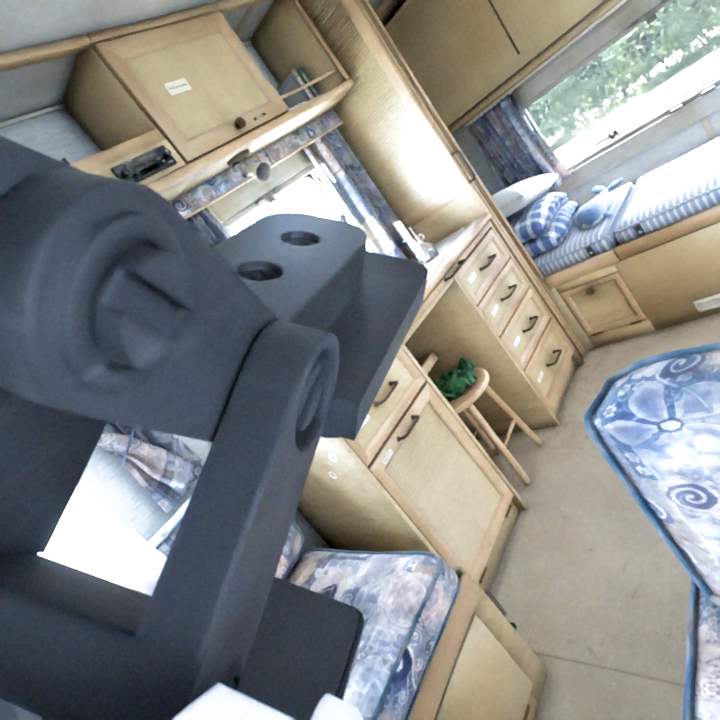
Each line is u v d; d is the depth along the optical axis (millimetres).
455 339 2095
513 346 2056
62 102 1679
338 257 66
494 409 2217
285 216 77
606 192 2335
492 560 1691
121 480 1497
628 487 711
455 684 1123
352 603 1229
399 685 1019
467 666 1156
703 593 762
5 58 1317
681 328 2114
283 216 77
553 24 2209
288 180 2172
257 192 2041
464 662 1154
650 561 1392
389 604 1145
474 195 2176
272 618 132
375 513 1537
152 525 1516
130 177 1426
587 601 1410
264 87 1832
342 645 128
